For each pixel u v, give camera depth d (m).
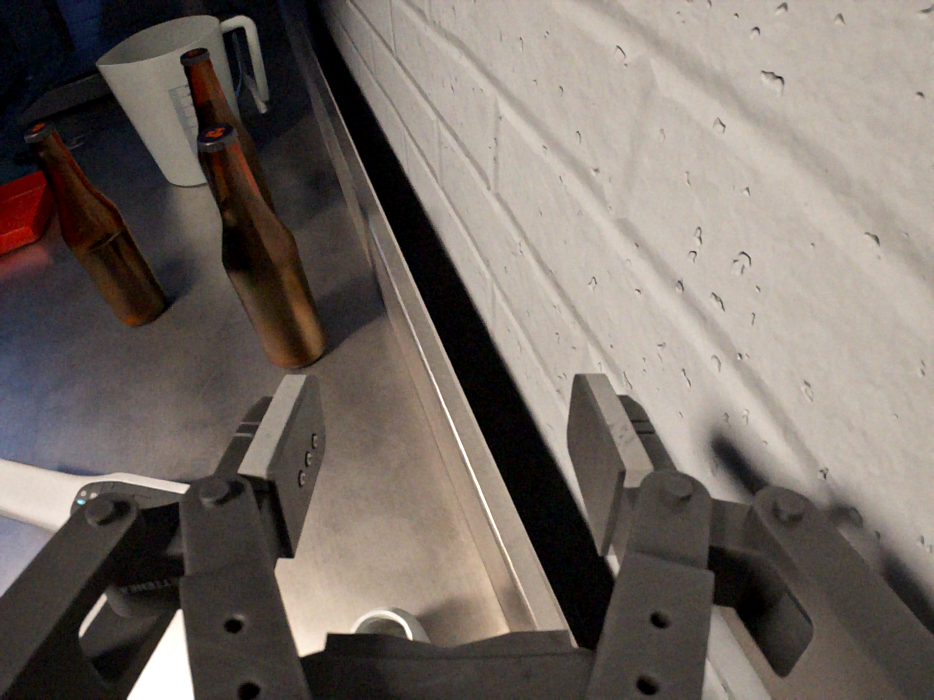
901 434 0.117
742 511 0.088
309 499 0.114
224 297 0.554
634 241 0.218
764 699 0.203
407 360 0.469
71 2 1.756
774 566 0.075
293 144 0.744
